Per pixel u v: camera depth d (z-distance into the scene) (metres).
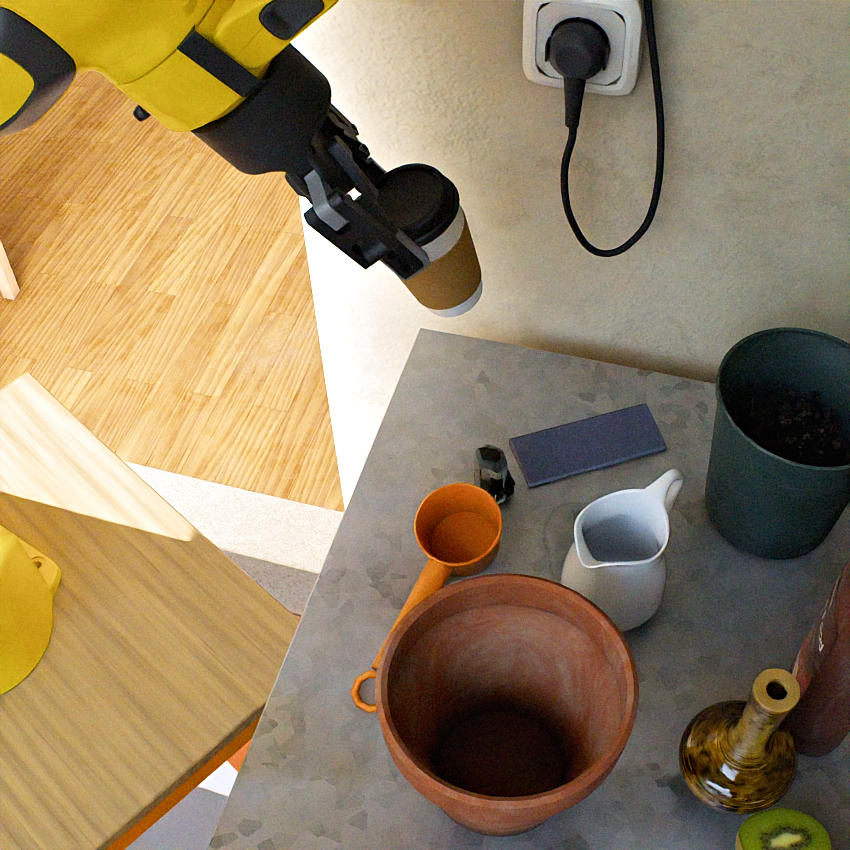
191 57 0.509
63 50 0.502
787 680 0.540
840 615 0.547
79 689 0.845
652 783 0.636
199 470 1.911
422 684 0.607
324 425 1.965
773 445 0.703
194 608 0.892
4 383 2.076
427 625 0.596
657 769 0.642
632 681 0.547
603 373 0.859
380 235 0.601
